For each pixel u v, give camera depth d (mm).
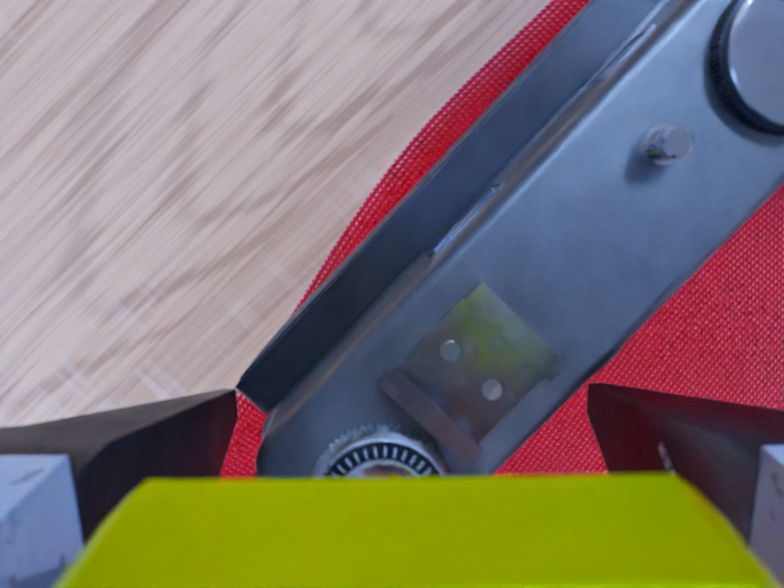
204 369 183
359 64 175
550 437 191
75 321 179
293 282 182
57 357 180
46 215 174
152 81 171
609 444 112
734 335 190
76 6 167
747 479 65
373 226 178
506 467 192
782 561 59
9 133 171
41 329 179
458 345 103
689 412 86
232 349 183
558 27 174
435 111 178
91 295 178
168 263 178
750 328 190
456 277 102
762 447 63
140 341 181
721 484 71
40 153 172
